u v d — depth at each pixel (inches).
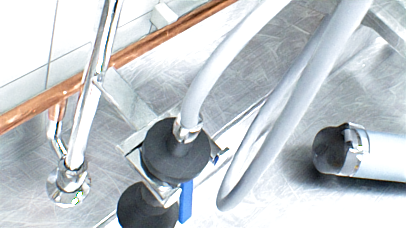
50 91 23.33
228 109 33.15
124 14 26.28
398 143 39.36
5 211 25.56
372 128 43.81
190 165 19.10
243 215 35.70
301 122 41.86
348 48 43.67
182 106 17.10
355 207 38.83
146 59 30.23
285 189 37.88
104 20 18.59
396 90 47.31
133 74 30.32
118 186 28.04
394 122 44.97
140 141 19.48
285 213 36.77
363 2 11.48
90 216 26.68
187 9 31.16
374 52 49.34
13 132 24.95
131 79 30.58
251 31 15.91
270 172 38.31
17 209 25.79
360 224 38.12
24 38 21.74
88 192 27.14
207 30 33.99
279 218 36.40
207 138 19.98
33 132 26.36
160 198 18.51
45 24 22.13
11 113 22.16
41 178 27.02
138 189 21.72
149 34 29.44
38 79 24.58
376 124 44.20
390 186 40.92
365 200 39.45
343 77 46.20
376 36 50.31
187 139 18.30
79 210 26.68
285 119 15.47
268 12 15.99
